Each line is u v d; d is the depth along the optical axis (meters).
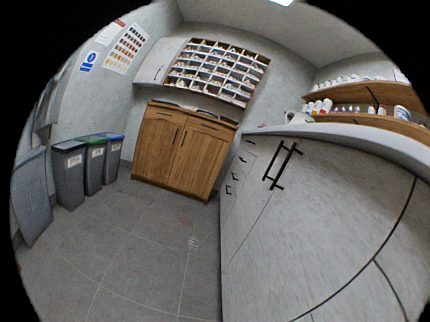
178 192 1.544
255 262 0.432
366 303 0.087
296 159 0.386
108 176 1.029
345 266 0.155
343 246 0.173
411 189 0.061
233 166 1.401
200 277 0.787
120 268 0.570
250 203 0.648
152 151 1.227
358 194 0.167
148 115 1.028
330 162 0.248
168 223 1.077
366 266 0.125
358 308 0.095
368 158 0.148
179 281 0.701
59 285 0.205
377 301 0.071
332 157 0.243
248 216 0.621
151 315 0.455
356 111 0.427
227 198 1.167
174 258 0.825
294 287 0.242
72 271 0.337
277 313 0.246
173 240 0.952
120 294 0.453
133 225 0.876
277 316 0.240
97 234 0.632
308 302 0.190
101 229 0.681
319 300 0.171
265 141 0.707
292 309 0.215
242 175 0.946
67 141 0.443
